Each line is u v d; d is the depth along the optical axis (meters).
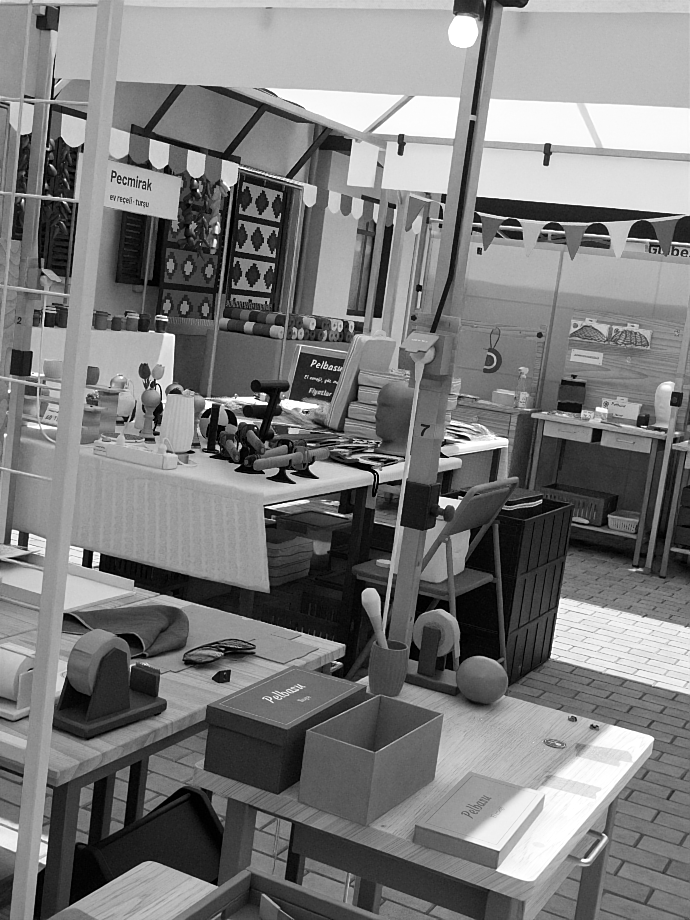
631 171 5.209
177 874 1.309
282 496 3.568
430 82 3.024
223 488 3.531
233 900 1.207
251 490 3.493
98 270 10.442
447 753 1.628
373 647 1.829
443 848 1.331
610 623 5.574
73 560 5.448
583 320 7.486
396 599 2.126
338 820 1.391
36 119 3.679
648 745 1.764
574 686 4.538
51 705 1.337
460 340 7.970
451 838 1.326
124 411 4.346
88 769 1.466
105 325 8.294
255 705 1.476
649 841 3.245
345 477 3.945
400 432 4.557
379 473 4.161
